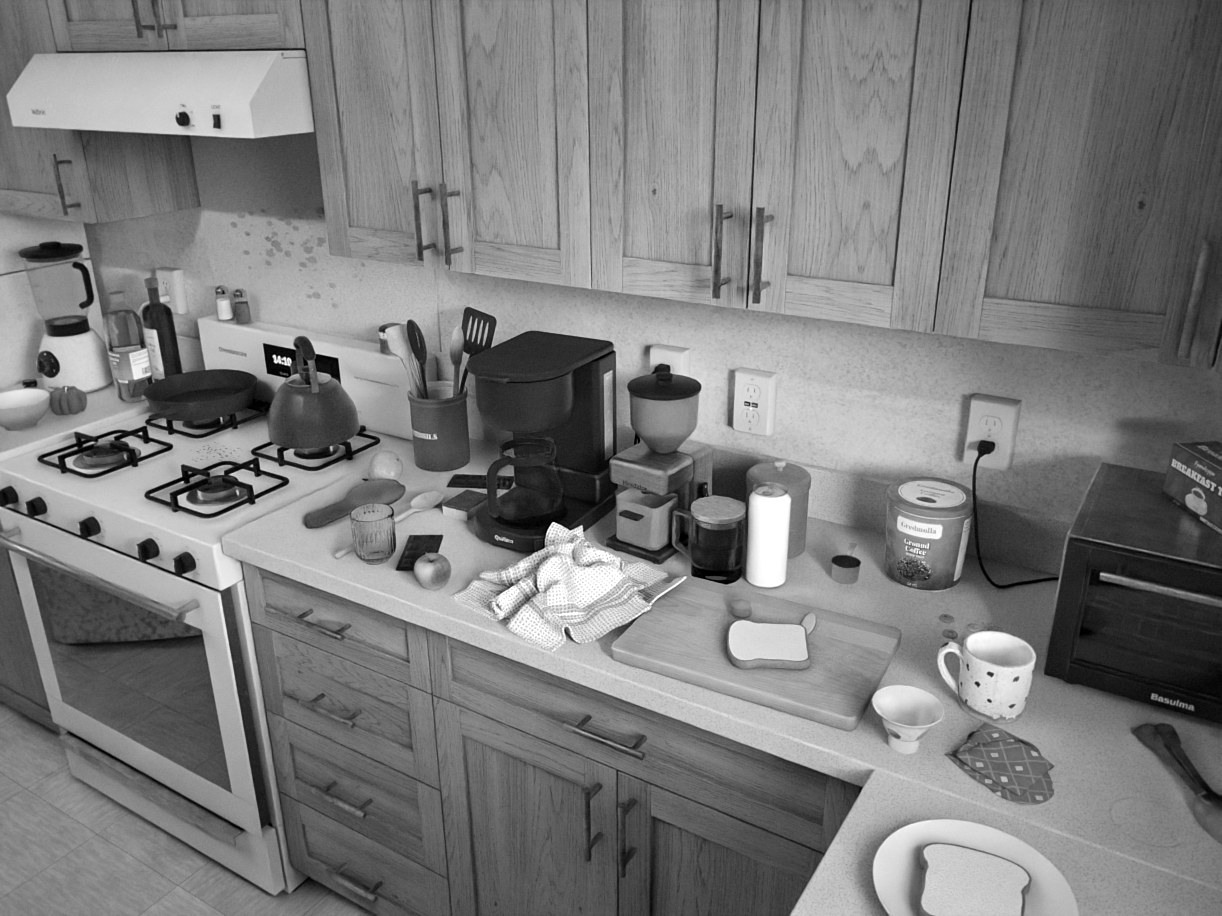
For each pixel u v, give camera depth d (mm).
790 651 1431
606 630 1536
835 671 1409
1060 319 1290
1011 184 1276
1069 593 1336
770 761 1389
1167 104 1160
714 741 1432
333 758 1978
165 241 2721
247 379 2550
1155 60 1153
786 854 1428
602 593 1622
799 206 1434
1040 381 1624
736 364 1910
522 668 1599
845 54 1333
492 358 1742
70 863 2366
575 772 1611
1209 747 1281
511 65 1613
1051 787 1215
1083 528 1340
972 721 1337
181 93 1858
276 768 2107
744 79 1410
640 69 1496
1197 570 1241
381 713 1854
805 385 1848
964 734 1312
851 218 1399
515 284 2131
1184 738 1298
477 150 1703
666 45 1462
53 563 2102
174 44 2006
